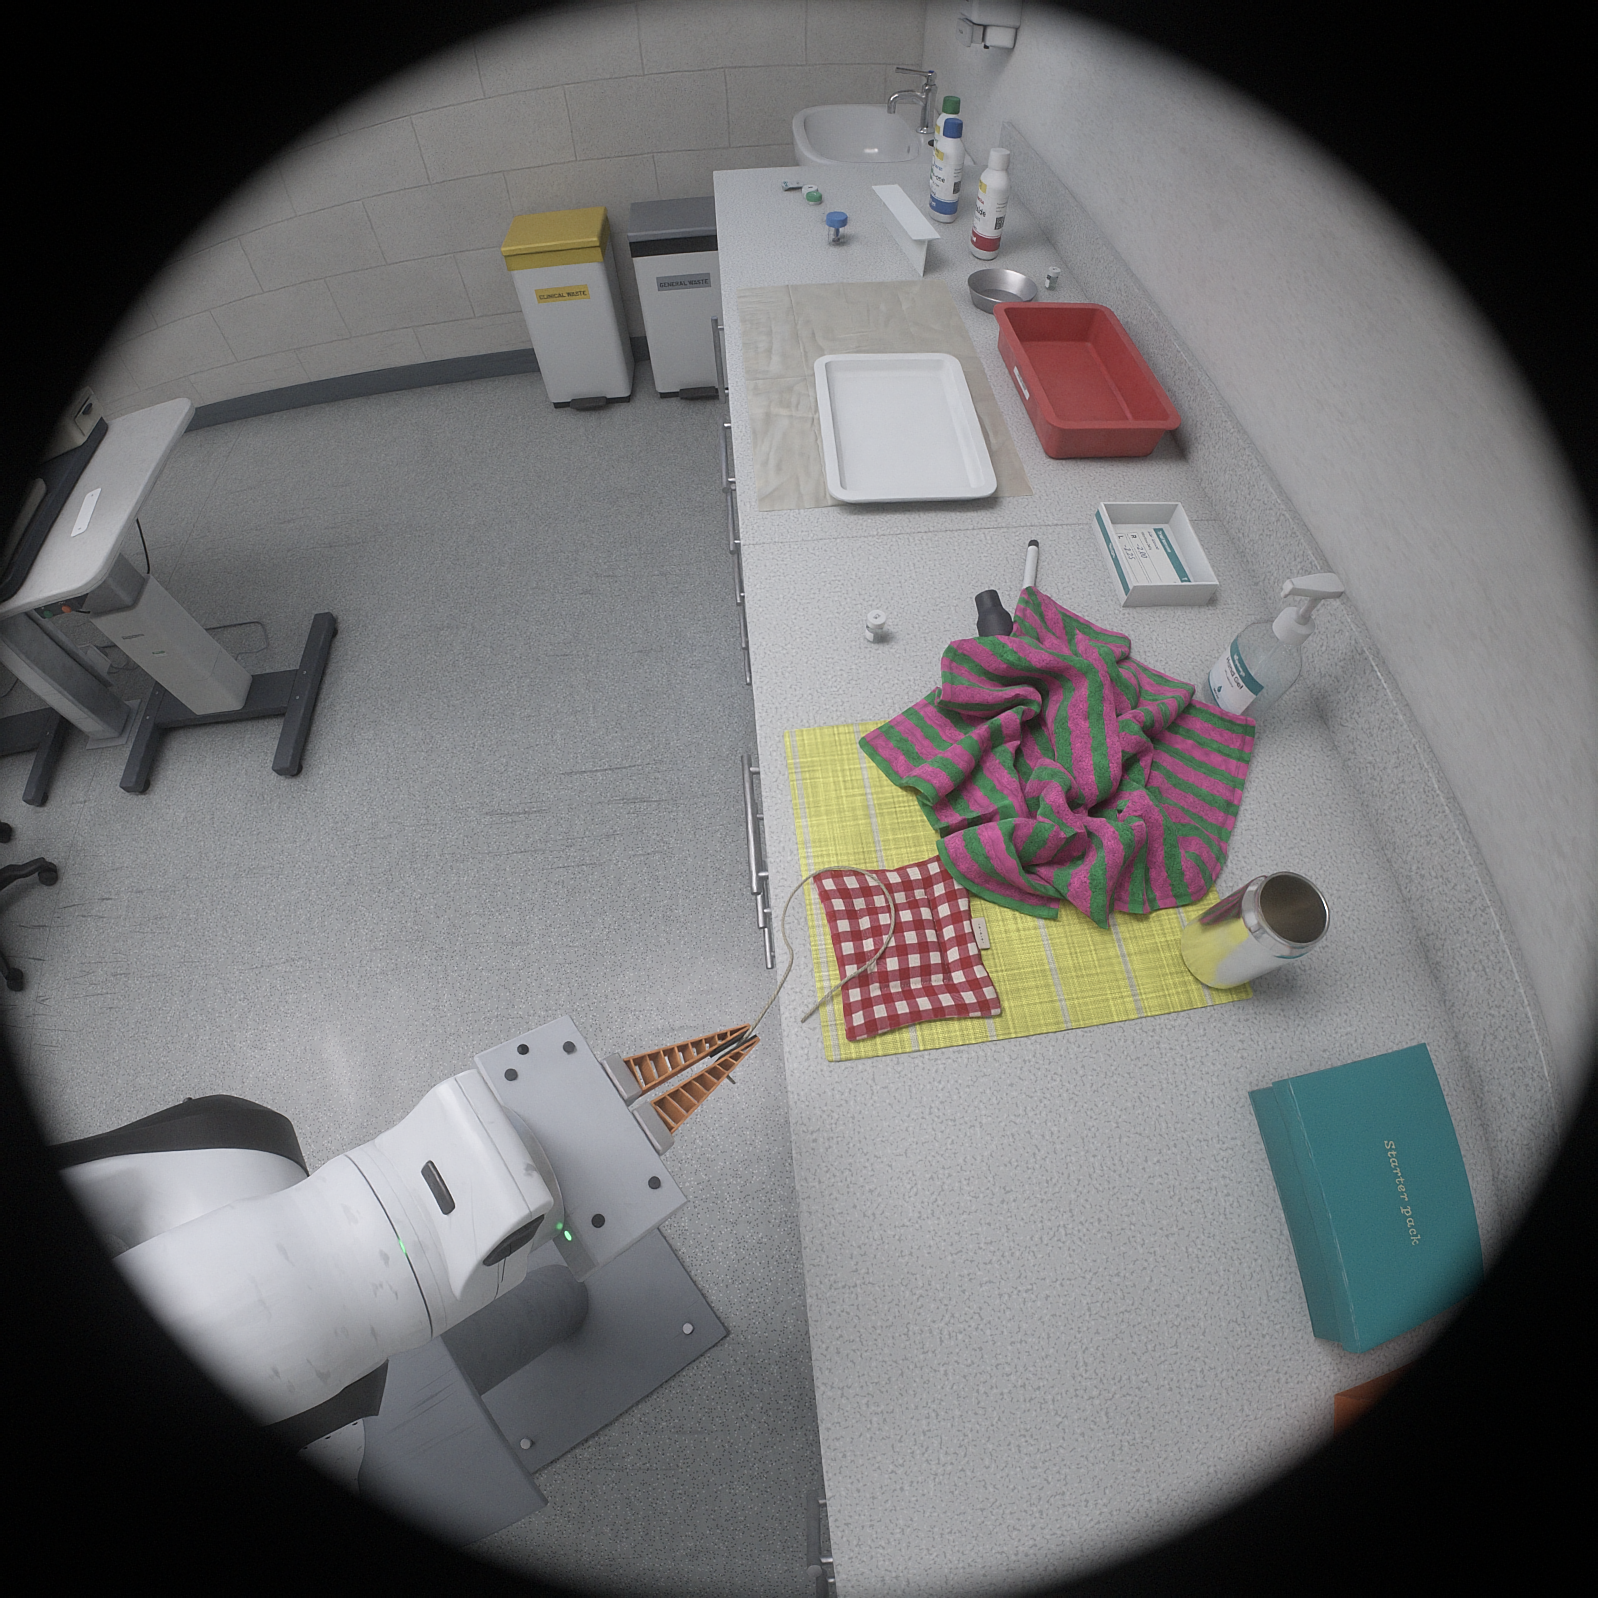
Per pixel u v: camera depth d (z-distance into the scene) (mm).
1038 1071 560
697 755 1734
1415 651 600
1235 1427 437
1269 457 761
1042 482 871
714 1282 1234
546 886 1581
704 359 2255
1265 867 638
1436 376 520
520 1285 1023
